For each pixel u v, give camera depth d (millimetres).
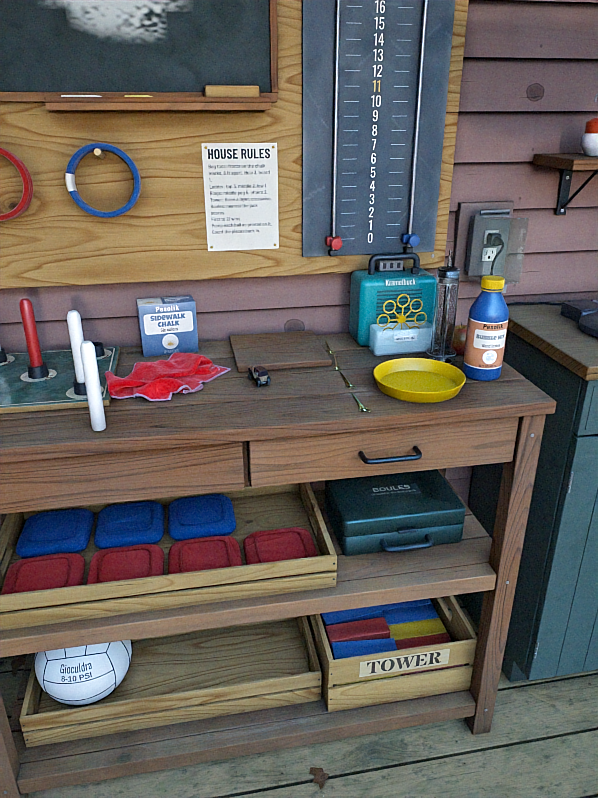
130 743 1373
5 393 1145
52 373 1230
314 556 1304
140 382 1172
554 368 1323
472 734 1503
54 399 1122
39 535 1364
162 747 1364
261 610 1231
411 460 1115
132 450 1027
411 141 1328
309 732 1399
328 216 1359
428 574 1309
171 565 1280
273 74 1222
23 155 1211
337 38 1210
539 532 1433
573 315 1436
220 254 1356
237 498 1547
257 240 1358
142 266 1336
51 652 1370
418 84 1273
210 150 1268
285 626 1669
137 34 1159
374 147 1319
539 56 1347
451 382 1213
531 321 1433
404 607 1651
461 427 1149
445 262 1509
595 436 1277
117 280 1338
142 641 1623
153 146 1247
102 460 1046
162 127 1236
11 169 1217
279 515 1483
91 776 1329
